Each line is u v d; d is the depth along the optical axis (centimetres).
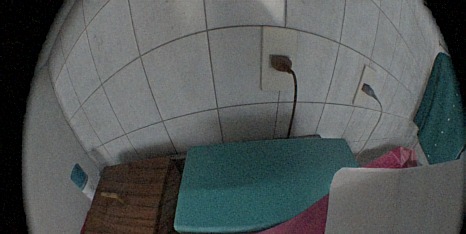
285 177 16.7
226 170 17.6
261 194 15.6
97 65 12.5
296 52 21.9
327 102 30.9
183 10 14.0
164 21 14.2
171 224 23.7
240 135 35.9
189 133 32.8
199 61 21.4
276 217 14.0
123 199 19.4
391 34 11.5
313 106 31.7
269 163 18.0
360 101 29.5
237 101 28.9
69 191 15.1
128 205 19.5
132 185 22.1
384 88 25.6
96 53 10.5
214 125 32.5
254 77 25.5
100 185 21.8
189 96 26.0
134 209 19.2
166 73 21.2
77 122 17.1
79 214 18.8
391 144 52.0
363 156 54.2
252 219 14.0
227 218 14.1
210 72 23.4
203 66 22.3
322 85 27.3
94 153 27.7
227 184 16.5
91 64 11.2
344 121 36.1
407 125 40.0
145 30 13.8
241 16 16.7
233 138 36.3
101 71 14.0
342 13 14.1
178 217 14.1
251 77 25.4
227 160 18.5
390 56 16.7
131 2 8.5
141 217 18.5
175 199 27.0
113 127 24.9
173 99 25.6
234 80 25.4
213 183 16.6
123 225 17.1
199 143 35.7
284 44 20.2
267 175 17.0
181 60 20.4
